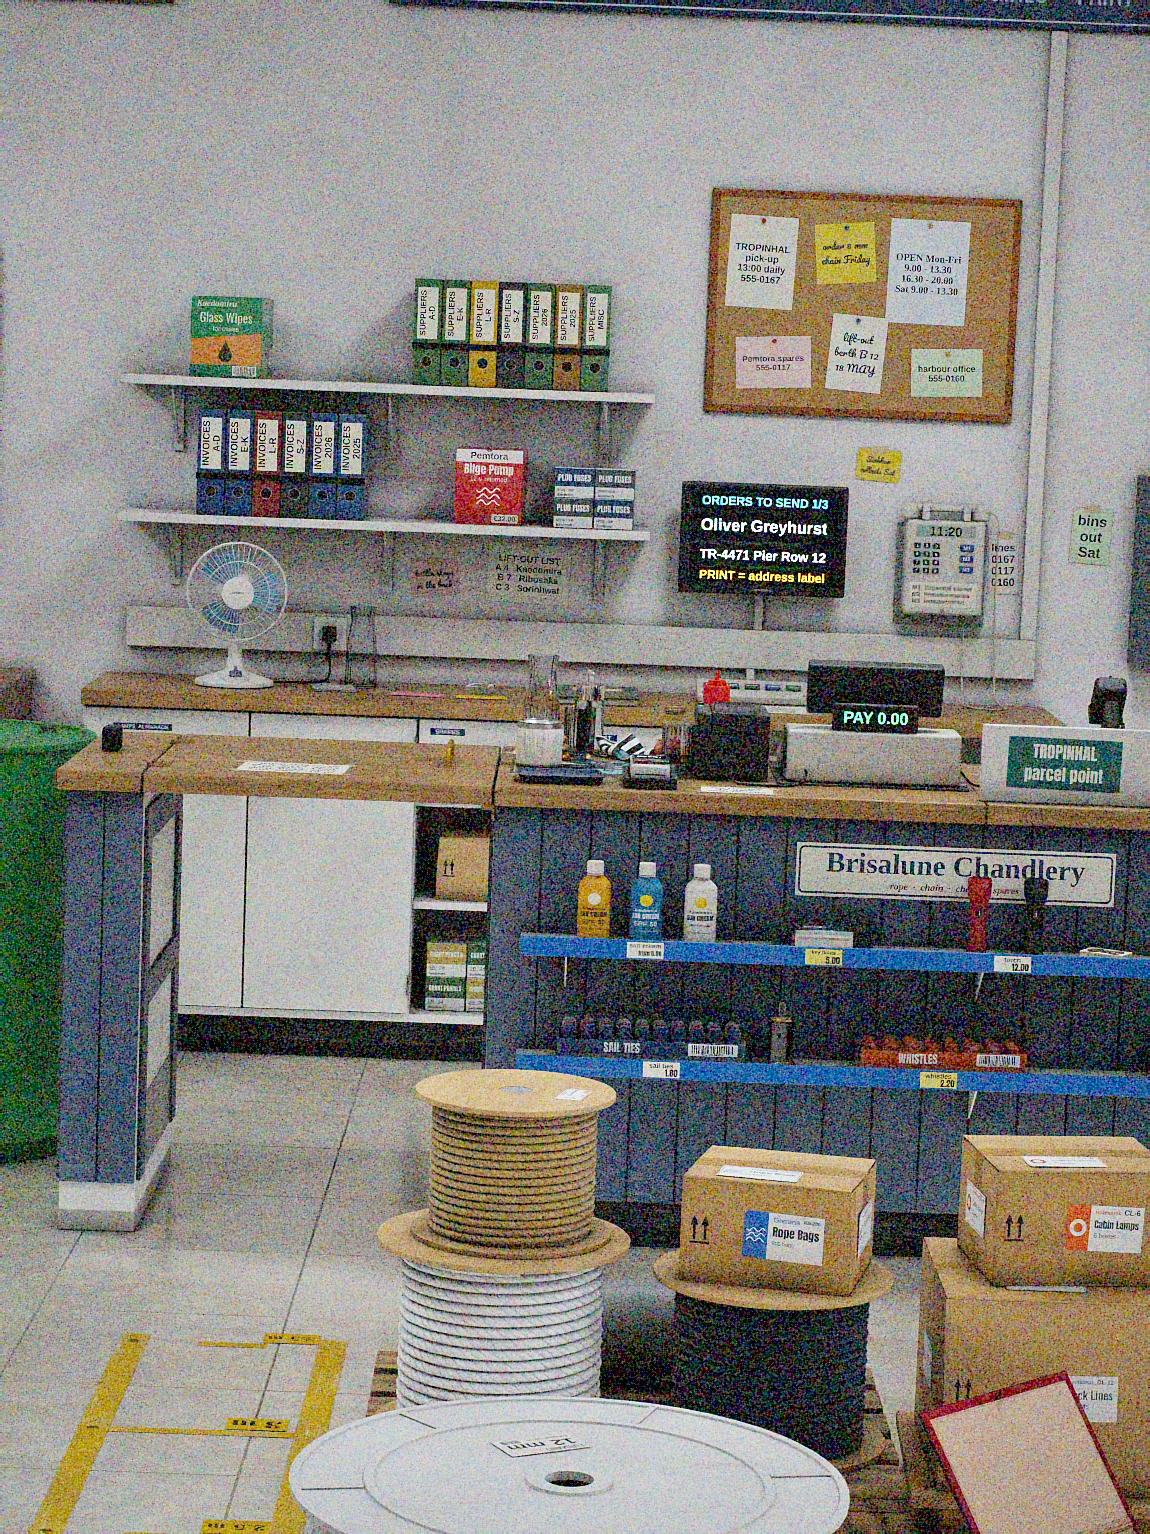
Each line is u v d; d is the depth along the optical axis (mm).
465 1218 5121
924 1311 5476
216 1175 7371
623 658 8909
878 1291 5135
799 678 8945
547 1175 5104
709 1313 5131
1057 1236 5259
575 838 6774
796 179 8801
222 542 8905
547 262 8825
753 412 8852
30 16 8755
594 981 6806
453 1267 5043
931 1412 4916
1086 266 8826
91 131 8787
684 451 8879
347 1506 2241
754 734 6931
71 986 6807
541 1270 5040
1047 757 6753
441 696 8611
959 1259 5413
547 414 8868
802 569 8800
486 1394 5098
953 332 8828
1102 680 6915
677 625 8930
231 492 8658
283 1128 7836
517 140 8790
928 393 8844
